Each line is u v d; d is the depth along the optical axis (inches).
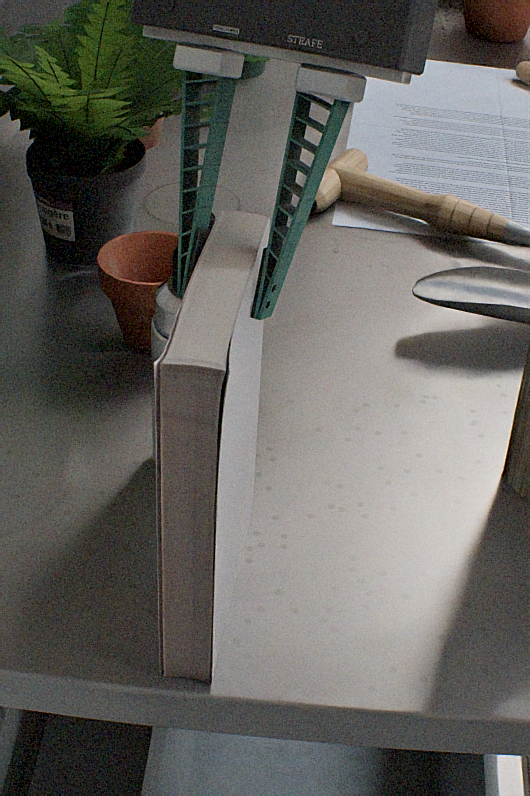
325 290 33.49
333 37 18.39
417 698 21.49
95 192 32.14
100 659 21.88
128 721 21.92
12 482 25.96
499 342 31.74
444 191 39.19
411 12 17.85
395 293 33.56
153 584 23.63
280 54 19.24
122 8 37.36
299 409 28.79
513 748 21.55
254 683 21.62
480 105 45.95
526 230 35.20
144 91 33.07
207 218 20.70
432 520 25.67
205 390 17.65
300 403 28.99
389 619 23.16
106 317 31.74
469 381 30.14
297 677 21.80
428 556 24.72
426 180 39.82
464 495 26.42
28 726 55.52
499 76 48.94
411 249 35.77
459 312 32.90
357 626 22.97
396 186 36.86
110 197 32.56
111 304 32.30
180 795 47.54
